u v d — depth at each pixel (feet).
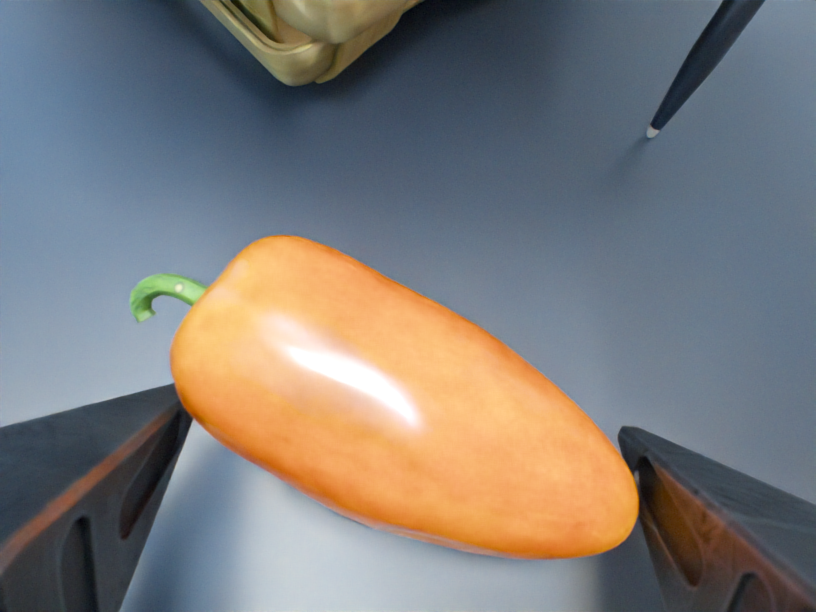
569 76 0.658
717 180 0.627
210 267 0.524
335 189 0.568
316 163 0.577
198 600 0.427
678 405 0.526
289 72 0.514
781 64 0.704
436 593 0.447
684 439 0.515
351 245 0.548
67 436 0.266
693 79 0.549
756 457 0.517
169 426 0.323
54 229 0.520
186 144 0.568
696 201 0.613
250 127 0.584
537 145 0.616
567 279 0.561
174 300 0.509
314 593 0.437
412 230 0.561
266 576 0.438
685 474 0.313
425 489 0.275
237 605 0.429
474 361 0.291
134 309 0.340
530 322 0.540
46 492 0.215
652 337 0.549
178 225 0.535
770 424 0.530
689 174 0.626
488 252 0.562
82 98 0.574
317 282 0.292
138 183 0.546
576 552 0.313
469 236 0.566
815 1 0.755
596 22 0.694
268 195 0.557
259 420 0.279
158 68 0.597
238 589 0.433
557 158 0.613
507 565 0.460
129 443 0.270
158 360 0.488
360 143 0.592
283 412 0.275
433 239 0.560
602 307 0.554
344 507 0.295
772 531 0.256
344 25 0.469
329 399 0.272
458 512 0.281
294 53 0.487
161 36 0.613
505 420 0.285
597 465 0.308
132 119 0.571
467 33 0.664
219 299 0.284
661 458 0.334
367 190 0.572
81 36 0.601
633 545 0.477
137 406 0.315
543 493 0.289
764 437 0.525
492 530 0.288
